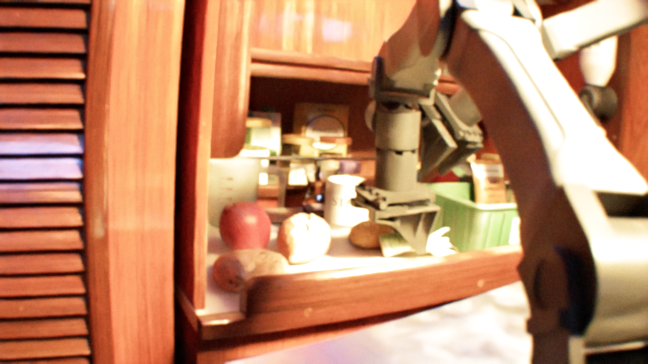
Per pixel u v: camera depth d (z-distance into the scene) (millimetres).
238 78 568
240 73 568
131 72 458
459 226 781
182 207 549
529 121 277
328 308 556
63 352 458
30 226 434
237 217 675
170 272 510
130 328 500
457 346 398
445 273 627
